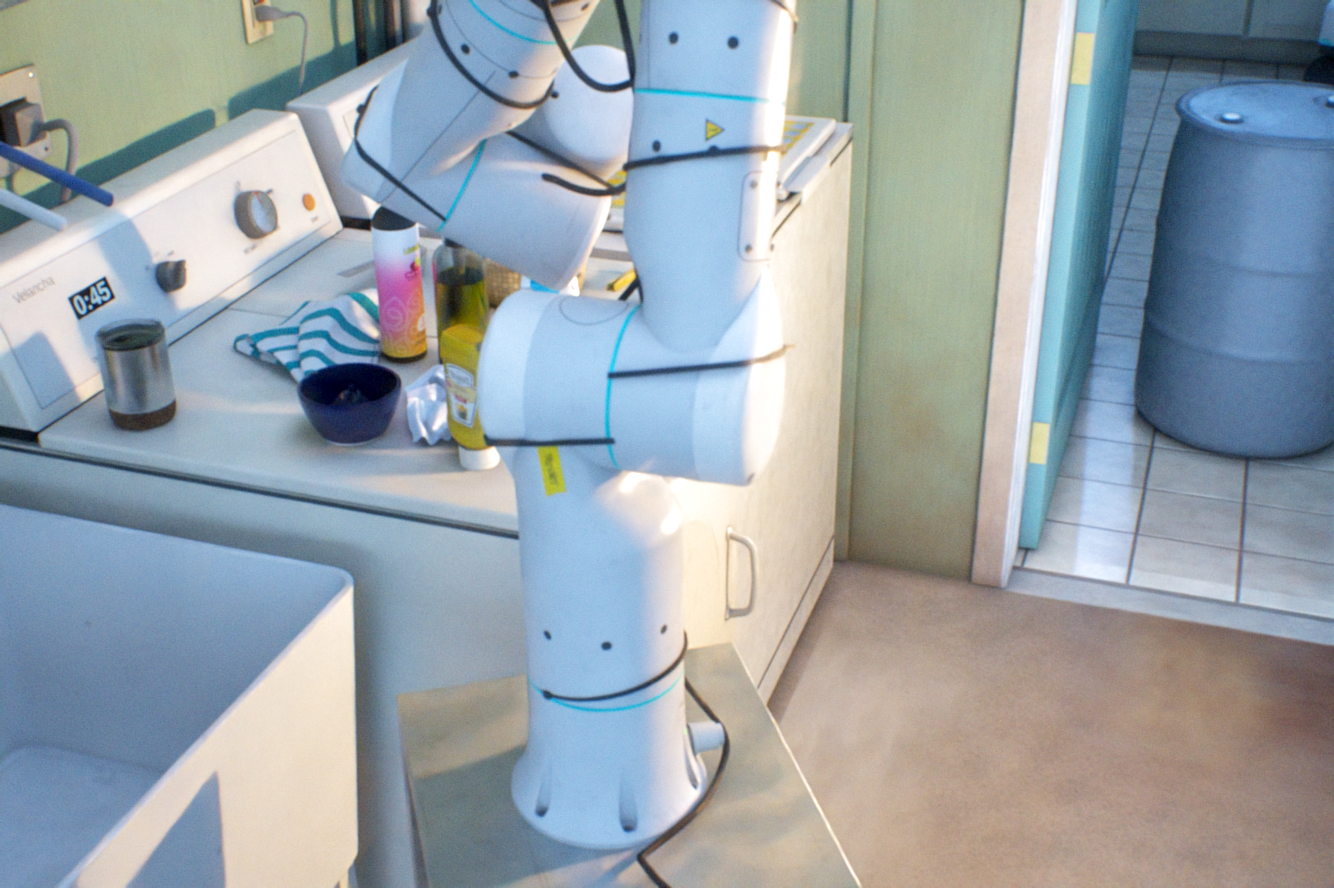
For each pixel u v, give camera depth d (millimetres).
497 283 2059
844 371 3087
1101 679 2918
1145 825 2575
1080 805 2619
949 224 2902
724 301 1096
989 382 3001
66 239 1875
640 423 1108
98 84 2114
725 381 1088
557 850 1274
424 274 2191
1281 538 3341
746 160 1083
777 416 1171
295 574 1666
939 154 2851
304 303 2083
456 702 1445
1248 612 3102
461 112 1242
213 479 1739
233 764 1462
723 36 1061
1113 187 3928
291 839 1604
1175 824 2577
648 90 1088
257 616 1706
